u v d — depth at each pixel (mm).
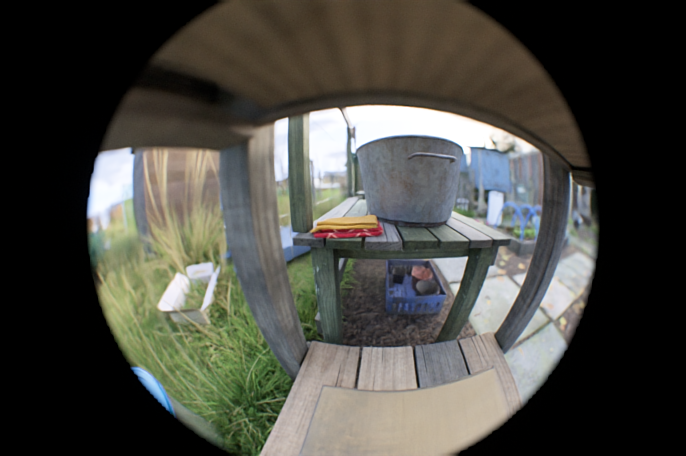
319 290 428
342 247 344
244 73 50
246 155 148
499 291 629
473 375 138
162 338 254
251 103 111
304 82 76
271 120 123
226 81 50
